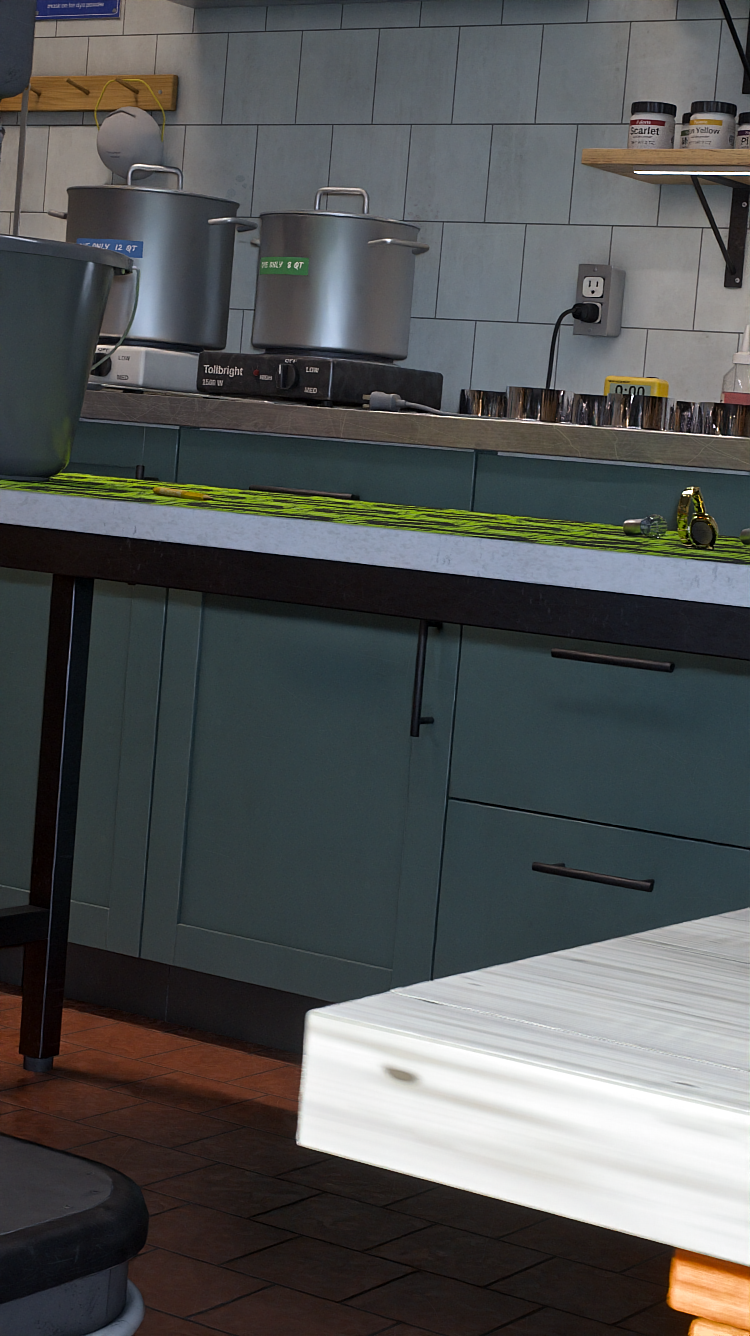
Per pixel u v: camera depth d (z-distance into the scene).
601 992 0.520
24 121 4.458
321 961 3.480
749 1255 0.432
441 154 4.050
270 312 3.719
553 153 3.938
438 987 0.512
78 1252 1.849
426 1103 0.468
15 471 2.646
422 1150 0.468
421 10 4.064
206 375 3.735
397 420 3.365
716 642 1.892
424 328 4.076
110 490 2.541
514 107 3.974
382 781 3.427
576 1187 0.450
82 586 3.322
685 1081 0.450
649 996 0.520
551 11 3.933
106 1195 1.932
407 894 3.399
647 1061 0.463
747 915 0.628
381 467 3.405
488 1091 0.460
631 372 3.872
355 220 3.668
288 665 3.508
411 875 3.395
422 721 3.345
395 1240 2.776
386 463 3.401
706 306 3.800
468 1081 0.462
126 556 2.207
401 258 3.720
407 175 4.087
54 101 4.467
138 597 3.641
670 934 0.593
